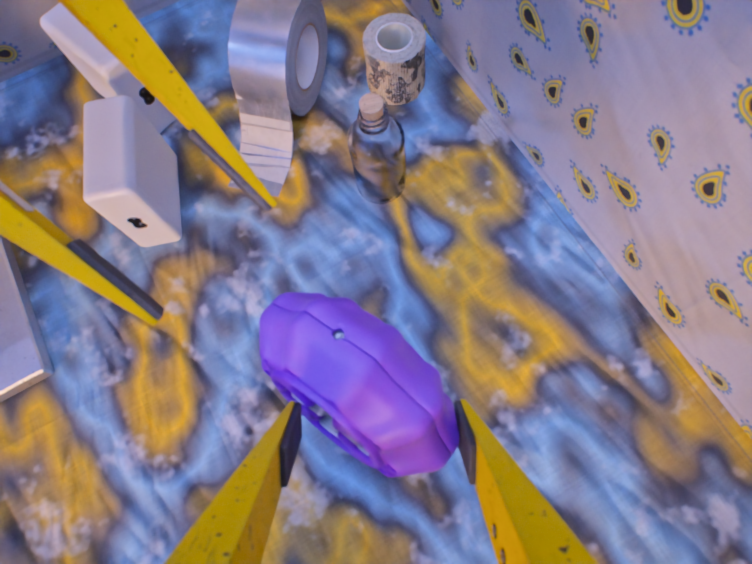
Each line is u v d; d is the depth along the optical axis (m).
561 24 0.305
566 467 0.344
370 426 0.158
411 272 0.396
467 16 0.395
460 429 0.175
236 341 0.387
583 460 0.345
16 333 0.385
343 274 0.399
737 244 0.269
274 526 0.343
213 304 0.398
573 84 0.322
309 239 0.411
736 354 0.313
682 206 0.291
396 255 0.402
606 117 0.310
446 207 0.413
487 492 0.142
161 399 0.376
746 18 0.207
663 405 0.353
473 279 0.391
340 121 0.446
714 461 0.340
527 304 0.382
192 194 0.431
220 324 0.392
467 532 0.335
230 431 0.365
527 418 0.356
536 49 0.338
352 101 0.452
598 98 0.308
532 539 0.110
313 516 0.344
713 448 0.343
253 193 0.162
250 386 0.375
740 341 0.304
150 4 0.492
